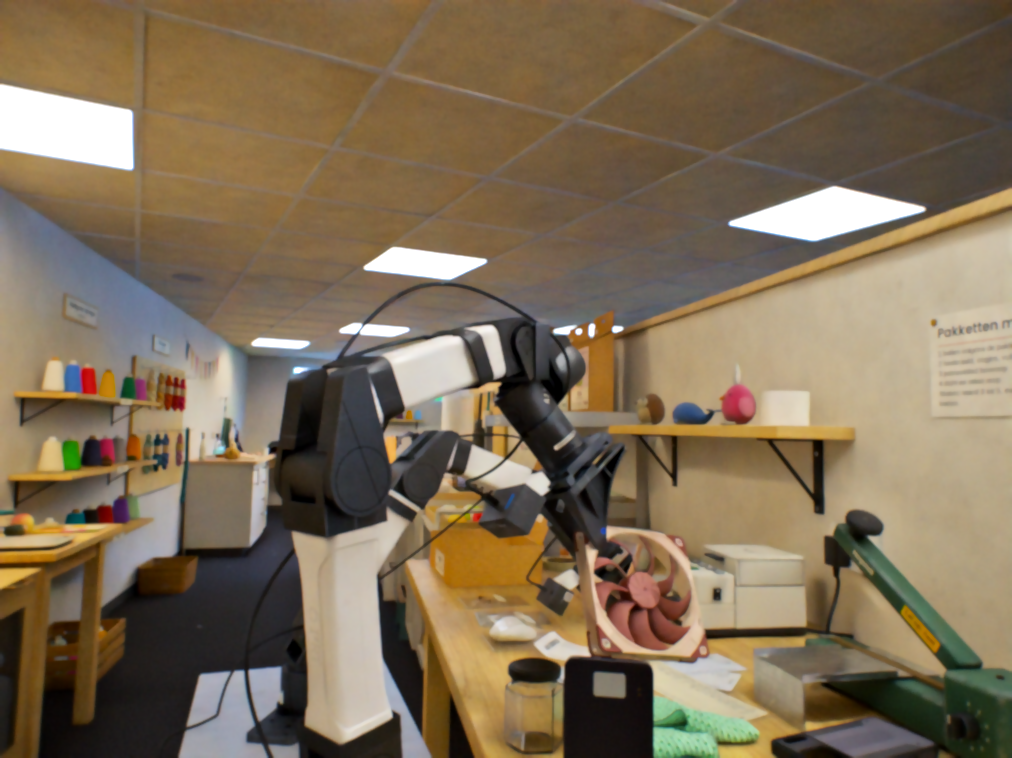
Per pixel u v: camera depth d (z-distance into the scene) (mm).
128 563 5142
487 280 4905
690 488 1823
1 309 3187
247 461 6816
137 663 3755
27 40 1933
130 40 1918
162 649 3988
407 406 663
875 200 3085
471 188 3011
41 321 3590
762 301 1529
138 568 5228
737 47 1894
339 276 4860
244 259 4412
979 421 998
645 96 2175
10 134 2543
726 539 1644
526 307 5971
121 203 3336
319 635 606
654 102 2213
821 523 1318
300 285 5198
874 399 1196
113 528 3061
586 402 2118
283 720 1004
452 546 1834
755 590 1226
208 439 7850
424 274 4705
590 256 4179
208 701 1096
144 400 4721
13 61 2048
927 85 2092
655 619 791
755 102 2206
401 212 3366
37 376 3565
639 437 1894
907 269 1135
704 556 1340
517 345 756
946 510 1048
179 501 6609
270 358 10662
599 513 805
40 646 2501
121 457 4302
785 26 1796
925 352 1094
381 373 632
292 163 2780
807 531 1357
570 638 1195
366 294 5506
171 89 2190
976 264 1011
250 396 10568
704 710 899
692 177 2858
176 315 6271
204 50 1958
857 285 1244
